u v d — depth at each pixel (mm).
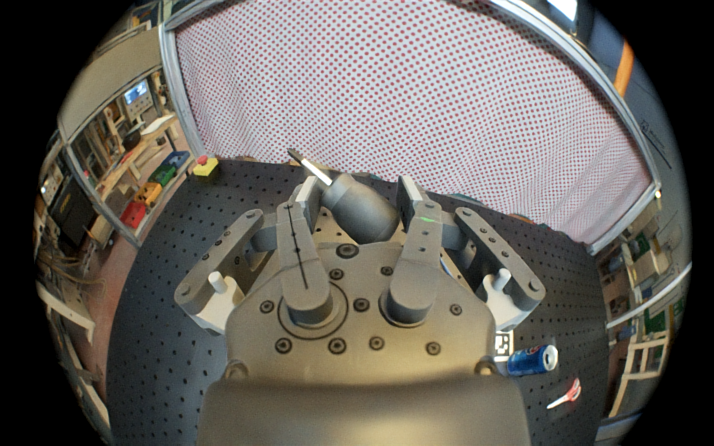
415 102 392
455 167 519
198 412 214
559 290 457
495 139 430
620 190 302
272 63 343
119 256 1043
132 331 251
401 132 464
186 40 212
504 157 457
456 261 95
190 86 365
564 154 366
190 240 425
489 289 64
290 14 231
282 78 384
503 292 62
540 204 550
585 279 494
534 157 405
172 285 352
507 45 209
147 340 259
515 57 228
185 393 228
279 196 532
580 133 286
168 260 383
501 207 589
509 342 369
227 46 272
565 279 484
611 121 175
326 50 312
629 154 190
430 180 578
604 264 1690
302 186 123
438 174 551
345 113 443
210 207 494
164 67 228
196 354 286
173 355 267
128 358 205
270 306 52
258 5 190
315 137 541
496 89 312
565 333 375
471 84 320
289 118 490
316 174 129
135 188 1363
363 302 54
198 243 424
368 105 429
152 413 154
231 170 579
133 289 311
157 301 320
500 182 521
